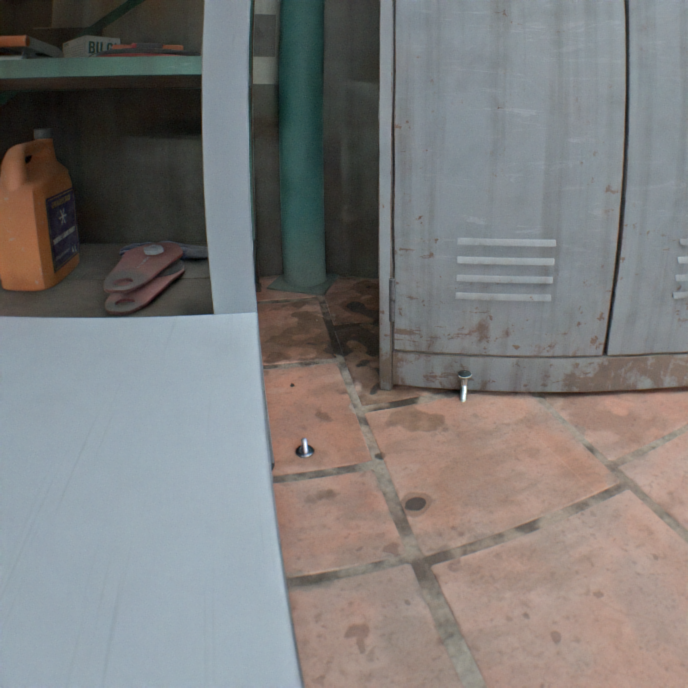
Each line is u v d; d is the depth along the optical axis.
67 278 0.719
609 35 0.570
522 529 0.375
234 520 0.179
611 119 0.577
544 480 0.444
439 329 0.632
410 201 0.626
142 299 0.646
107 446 0.216
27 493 0.162
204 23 0.406
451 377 0.635
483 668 0.223
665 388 0.601
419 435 0.543
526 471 0.463
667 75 0.560
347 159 1.129
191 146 1.054
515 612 0.274
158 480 0.198
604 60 0.573
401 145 0.623
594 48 0.574
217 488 0.200
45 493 0.166
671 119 0.563
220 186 0.421
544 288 0.605
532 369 0.615
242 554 0.159
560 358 0.609
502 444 0.518
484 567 0.328
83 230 0.976
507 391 0.642
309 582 0.310
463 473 0.467
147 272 0.680
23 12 0.893
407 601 0.292
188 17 1.030
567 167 0.590
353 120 1.120
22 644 0.086
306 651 0.237
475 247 0.616
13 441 0.196
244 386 0.306
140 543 0.153
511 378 0.621
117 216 1.003
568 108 0.585
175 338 0.366
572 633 0.245
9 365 0.273
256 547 0.164
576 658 0.221
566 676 0.207
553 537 0.357
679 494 0.384
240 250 0.431
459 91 0.606
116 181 0.999
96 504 0.170
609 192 0.583
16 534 0.135
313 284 1.062
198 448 0.231
